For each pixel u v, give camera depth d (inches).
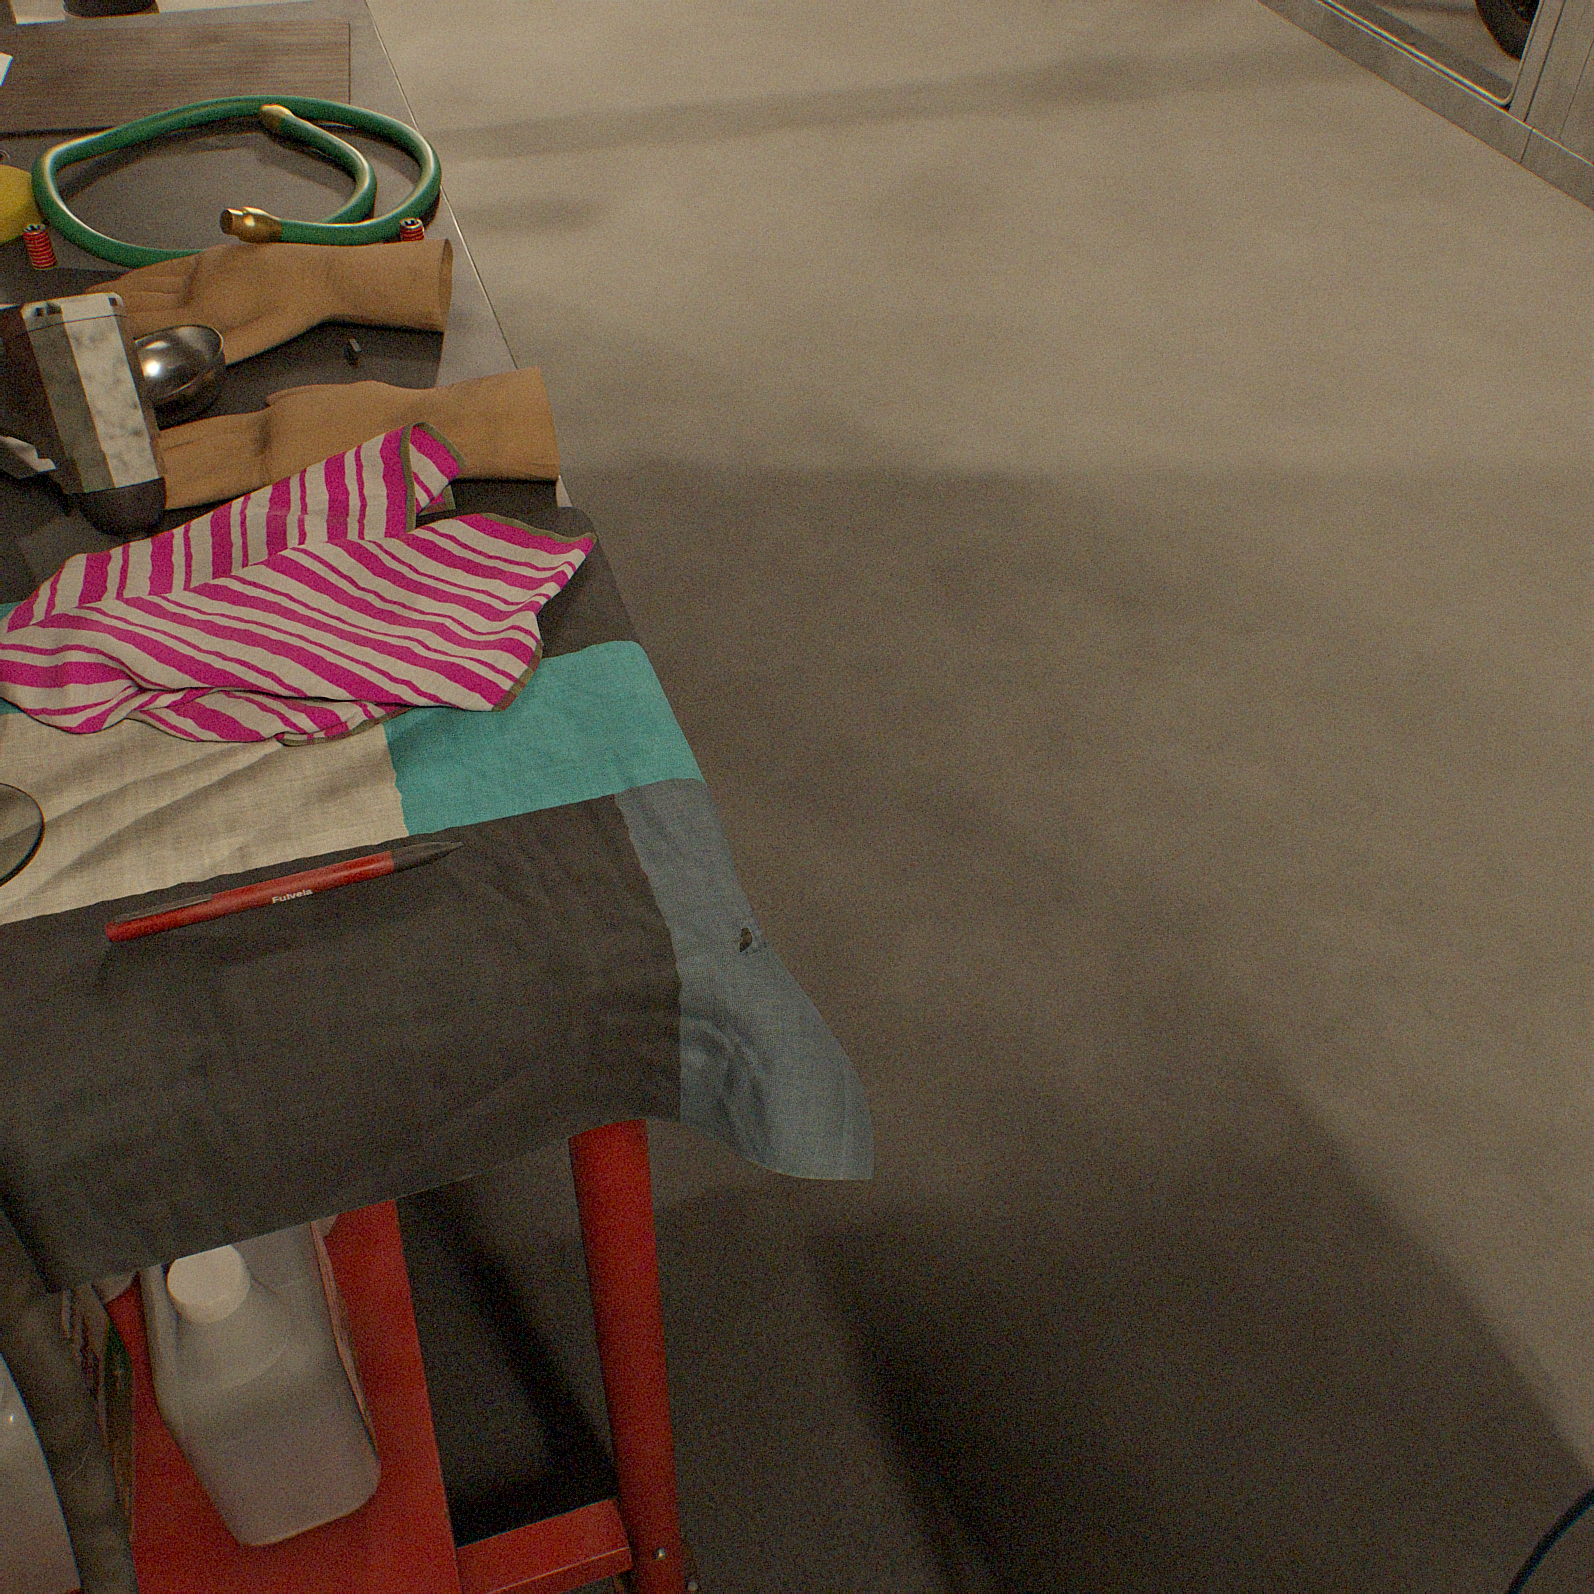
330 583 31.50
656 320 113.27
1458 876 75.11
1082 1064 66.78
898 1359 57.19
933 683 84.67
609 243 122.03
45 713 28.77
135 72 52.17
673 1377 56.54
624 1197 33.27
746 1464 54.36
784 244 122.49
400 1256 50.87
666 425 103.03
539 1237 60.45
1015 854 75.60
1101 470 100.13
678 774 28.49
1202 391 107.48
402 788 28.15
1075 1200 62.05
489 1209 61.27
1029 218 126.69
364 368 38.85
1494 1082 66.53
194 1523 44.79
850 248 122.21
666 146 135.67
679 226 124.43
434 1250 59.97
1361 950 71.66
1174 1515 53.40
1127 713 83.20
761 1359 57.09
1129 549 93.95
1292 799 78.71
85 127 48.83
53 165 44.11
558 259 119.90
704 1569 51.86
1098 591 90.89
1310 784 79.52
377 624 30.86
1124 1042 67.66
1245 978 70.34
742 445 101.46
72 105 50.05
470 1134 25.98
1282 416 105.30
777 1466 54.33
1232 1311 58.80
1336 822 77.59
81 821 27.41
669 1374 56.62
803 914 72.58
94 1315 44.28
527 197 127.73
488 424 34.51
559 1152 63.18
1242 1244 60.81
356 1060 24.24
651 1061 26.64
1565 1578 52.21
